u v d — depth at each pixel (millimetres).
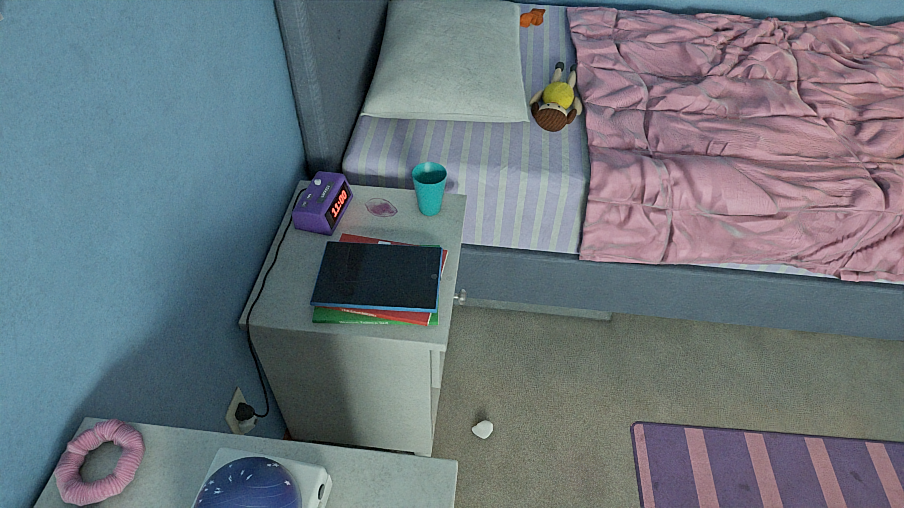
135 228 795
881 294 1549
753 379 1731
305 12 1165
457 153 1489
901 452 1586
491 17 1700
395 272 1183
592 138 1502
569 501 1488
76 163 672
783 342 1819
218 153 1011
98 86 696
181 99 878
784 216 1387
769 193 1370
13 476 622
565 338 1816
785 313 1647
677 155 1452
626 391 1698
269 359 1247
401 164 1466
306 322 1137
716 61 1793
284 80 1281
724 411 1661
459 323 1847
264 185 1226
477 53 1566
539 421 1632
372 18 1720
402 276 1176
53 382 668
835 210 1379
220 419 1120
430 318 1134
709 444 1592
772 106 1605
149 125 804
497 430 1612
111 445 688
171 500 647
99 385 750
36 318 634
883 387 1720
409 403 1320
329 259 1203
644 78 1712
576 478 1527
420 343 1112
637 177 1390
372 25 1728
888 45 1843
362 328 1130
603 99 1624
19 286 606
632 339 1818
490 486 1510
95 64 687
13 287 599
